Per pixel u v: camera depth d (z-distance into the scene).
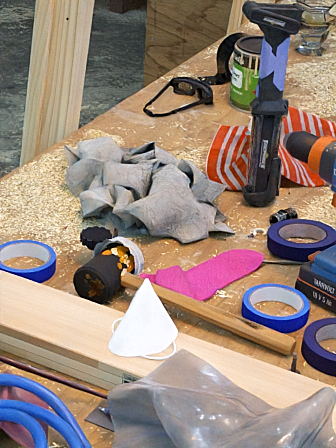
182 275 1.762
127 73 4.862
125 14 5.506
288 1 3.006
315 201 2.037
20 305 1.622
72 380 1.551
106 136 2.057
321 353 1.594
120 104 2.369
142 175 1.968
